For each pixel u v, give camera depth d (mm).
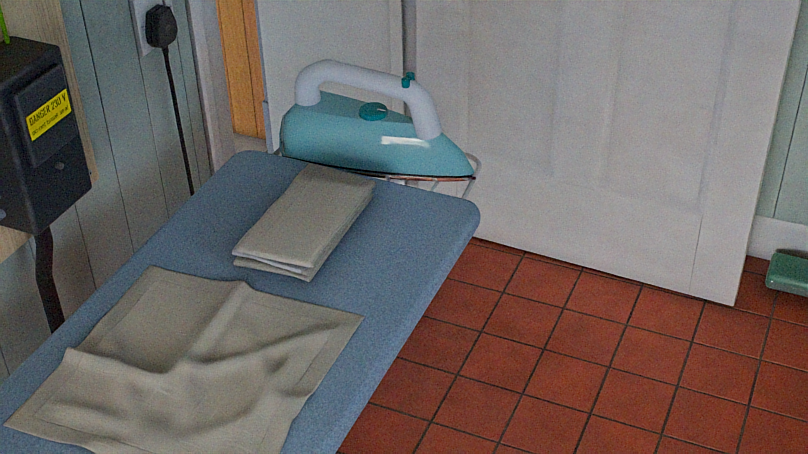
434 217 1425
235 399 1168
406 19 2594
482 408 2347
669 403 2347
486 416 2328
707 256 2533
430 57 2565
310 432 1130
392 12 2585
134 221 1637
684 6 2232
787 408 2328
